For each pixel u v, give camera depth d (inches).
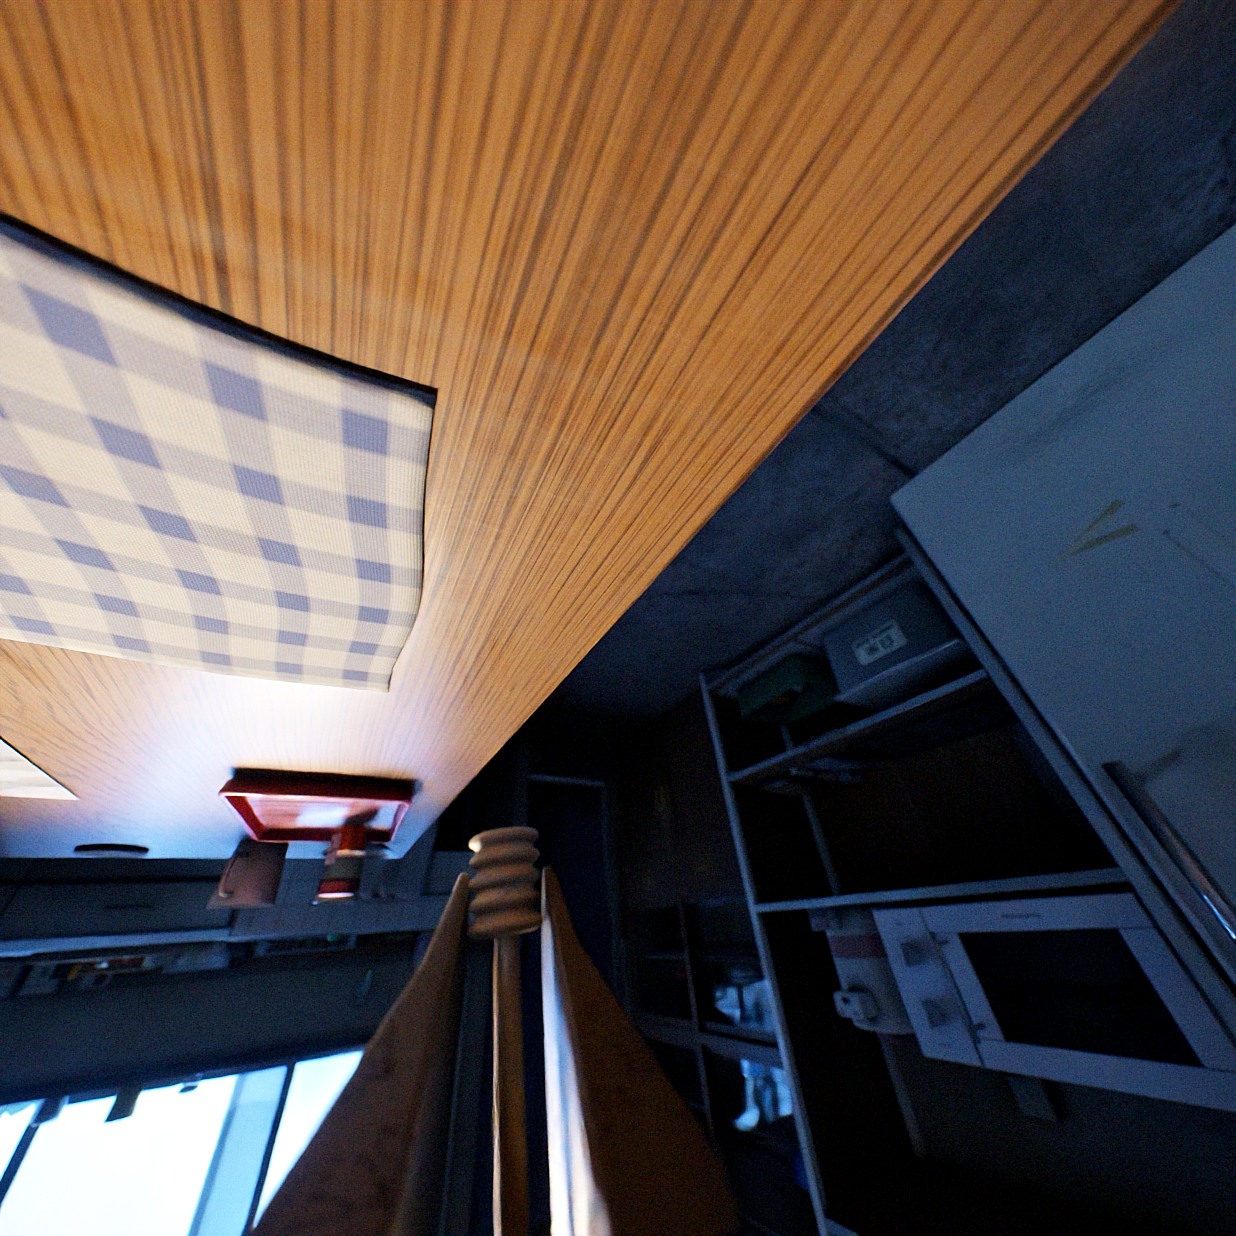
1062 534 27.82
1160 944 25.38
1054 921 29.29
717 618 56.28
